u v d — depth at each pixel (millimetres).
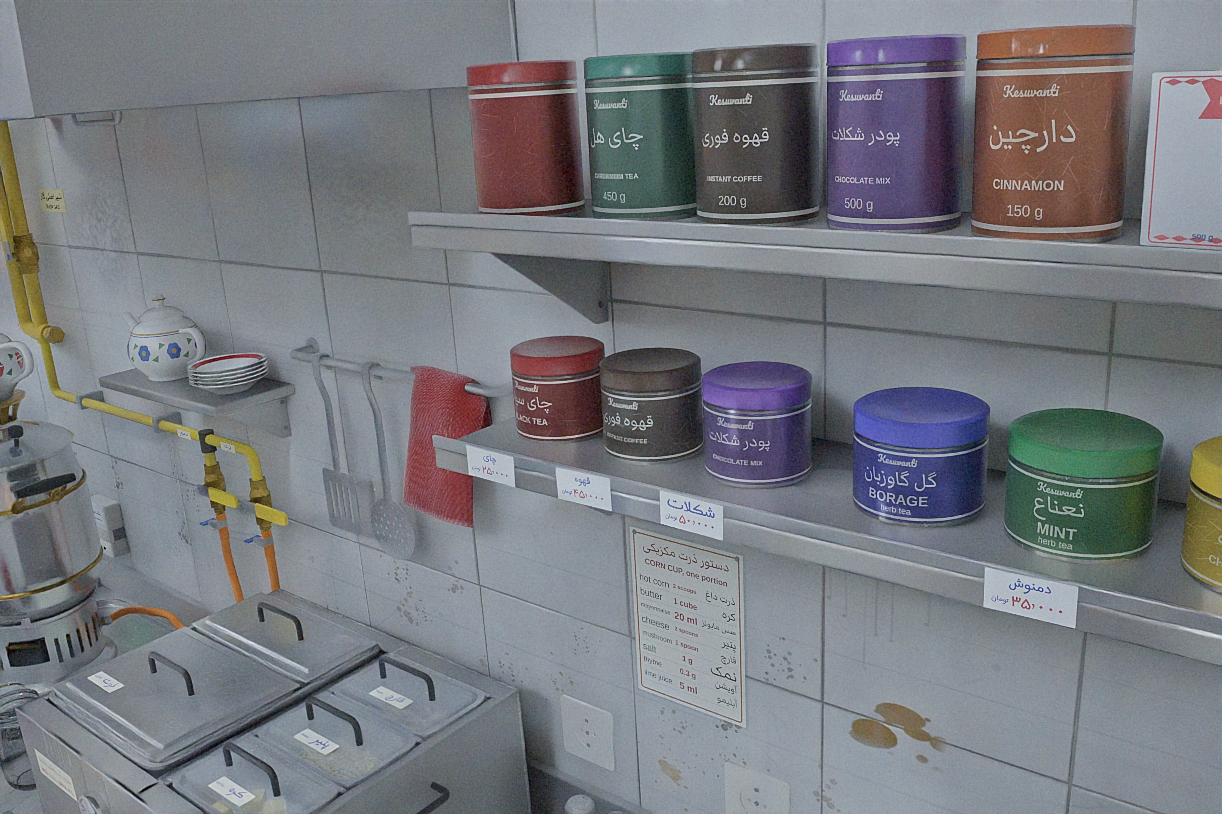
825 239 731
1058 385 866
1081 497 722
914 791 1063
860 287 953
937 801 1048
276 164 1444
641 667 1258
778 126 811
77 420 2074
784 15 928
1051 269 641
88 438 2064
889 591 1019
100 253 1831
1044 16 796
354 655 1368
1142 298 613
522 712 1428
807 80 814
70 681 1327
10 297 2126
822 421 1017
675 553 1175
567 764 1398
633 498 908
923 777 1051
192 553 1915
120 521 2059
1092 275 627
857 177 769
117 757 1200
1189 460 816
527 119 933
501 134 939
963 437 791
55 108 766
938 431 785
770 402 881
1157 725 887
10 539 1638
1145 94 767
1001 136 694
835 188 791
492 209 968
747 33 955
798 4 917
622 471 964
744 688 1165
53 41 758
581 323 1174
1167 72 643
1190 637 646
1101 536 727
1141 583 704
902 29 866
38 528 1660
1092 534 727
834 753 1114
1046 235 693
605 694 1314
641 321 1121
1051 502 735
